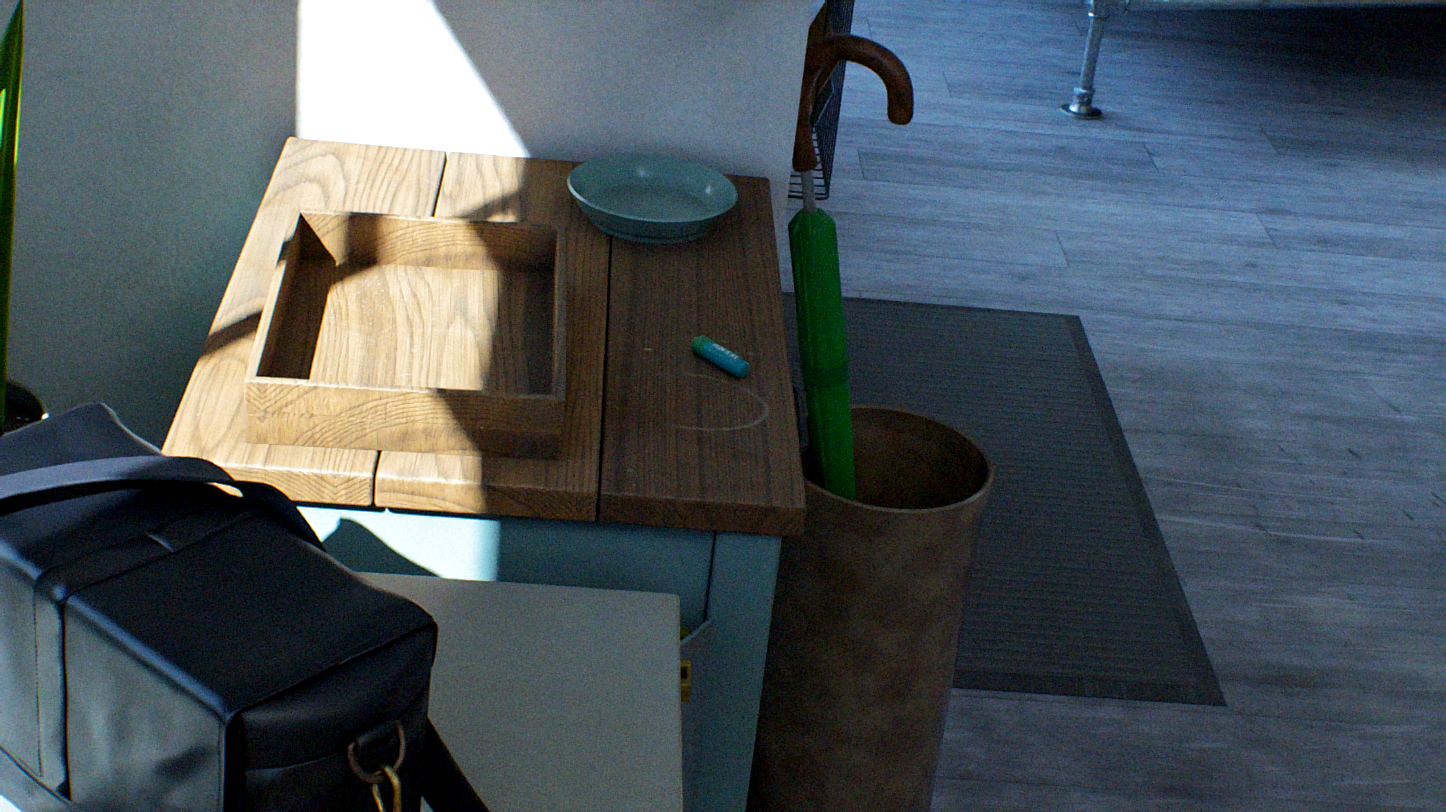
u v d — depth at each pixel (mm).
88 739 1034
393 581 1348
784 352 1589
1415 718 2676
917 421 2212
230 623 1007
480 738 1220
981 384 3331
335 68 1838
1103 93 4581
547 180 1823
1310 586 2923
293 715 966
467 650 1292
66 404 1973
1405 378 3518
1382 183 4283
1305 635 2815
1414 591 2939
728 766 1499
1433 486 3206
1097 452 3179
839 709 2143
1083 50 4818
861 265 3688
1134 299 3680
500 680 1270
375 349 1513
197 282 1923
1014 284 3684
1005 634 2734
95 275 1917
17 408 1712
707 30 1832
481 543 1420
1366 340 3631
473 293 1606
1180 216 4026
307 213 1612
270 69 1836
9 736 1088
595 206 1719
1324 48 5010
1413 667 2775
